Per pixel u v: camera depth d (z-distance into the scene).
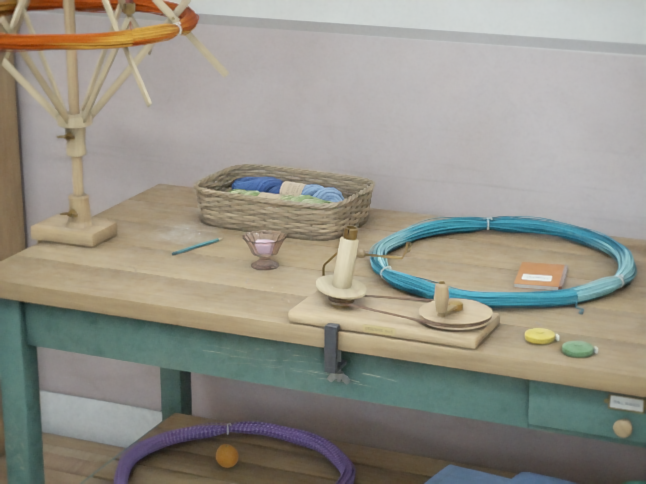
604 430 2.669
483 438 3.712
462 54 3.474
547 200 3.487
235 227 3.362
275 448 3.590
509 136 3.482
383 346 2.754
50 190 4.014
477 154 3.524
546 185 3.479
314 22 3.595
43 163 4.000
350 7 3.549
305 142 3.687
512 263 3.146
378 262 3.057
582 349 2.660
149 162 3.873
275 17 3.630
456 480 3.420
